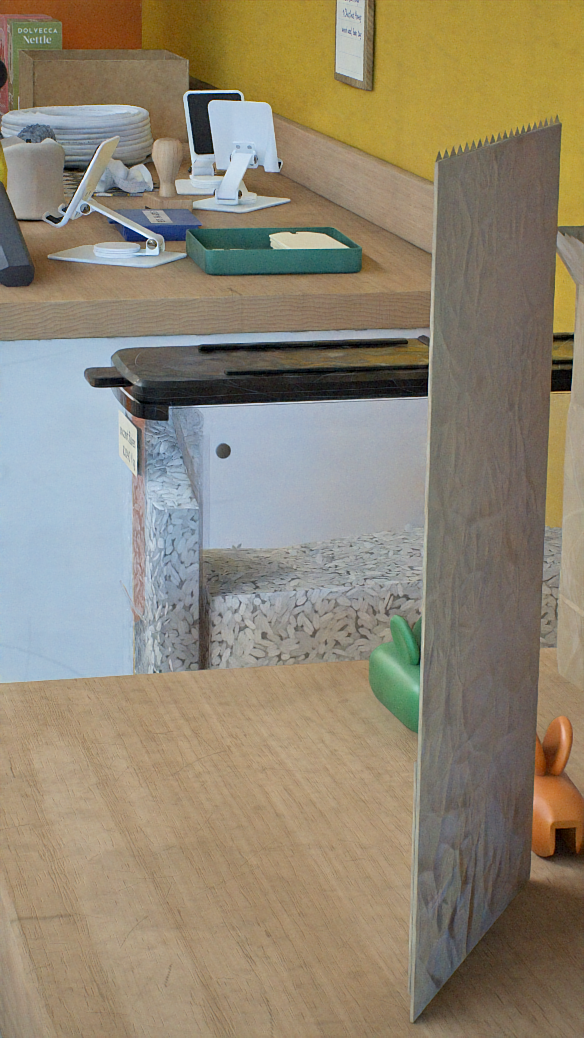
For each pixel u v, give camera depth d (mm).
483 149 716
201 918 819
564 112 1900
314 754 970
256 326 1991
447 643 736
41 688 1042
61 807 912
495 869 812
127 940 801
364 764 960
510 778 816
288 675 1063
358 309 2008
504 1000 763
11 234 2014
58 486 1991
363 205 2400
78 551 2009
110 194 2539
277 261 2072
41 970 779
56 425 1978
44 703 1023
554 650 1102
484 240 726
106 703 1024
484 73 2084
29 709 1016
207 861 865
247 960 788
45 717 1007
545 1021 750
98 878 849
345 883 848
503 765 807
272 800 922
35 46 3171
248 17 2931
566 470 1047
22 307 1941
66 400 1975
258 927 812
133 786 934
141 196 2543
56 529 2000
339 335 2016
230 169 2481
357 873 857
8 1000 1016
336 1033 740
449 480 721
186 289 2003
